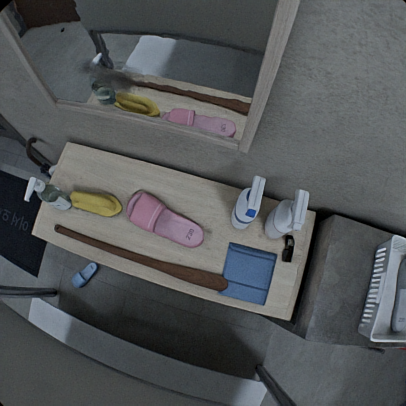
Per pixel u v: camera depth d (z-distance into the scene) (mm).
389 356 1514
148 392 703
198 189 849
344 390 1467
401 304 646
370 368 1501
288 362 1540
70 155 871
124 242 808
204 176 883
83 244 803
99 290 1630
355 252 710
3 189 1768
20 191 1766
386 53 245
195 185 851
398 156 438
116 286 1639
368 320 660
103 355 1320
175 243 810
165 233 795
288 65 351
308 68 342
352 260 705
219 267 796
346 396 1451
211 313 1614
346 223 729
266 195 878
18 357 505
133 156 894
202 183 853
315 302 680
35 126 858
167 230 797
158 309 1614
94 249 801
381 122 379
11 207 1736
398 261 700
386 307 668
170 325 1592
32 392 387
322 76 346
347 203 731
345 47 275
